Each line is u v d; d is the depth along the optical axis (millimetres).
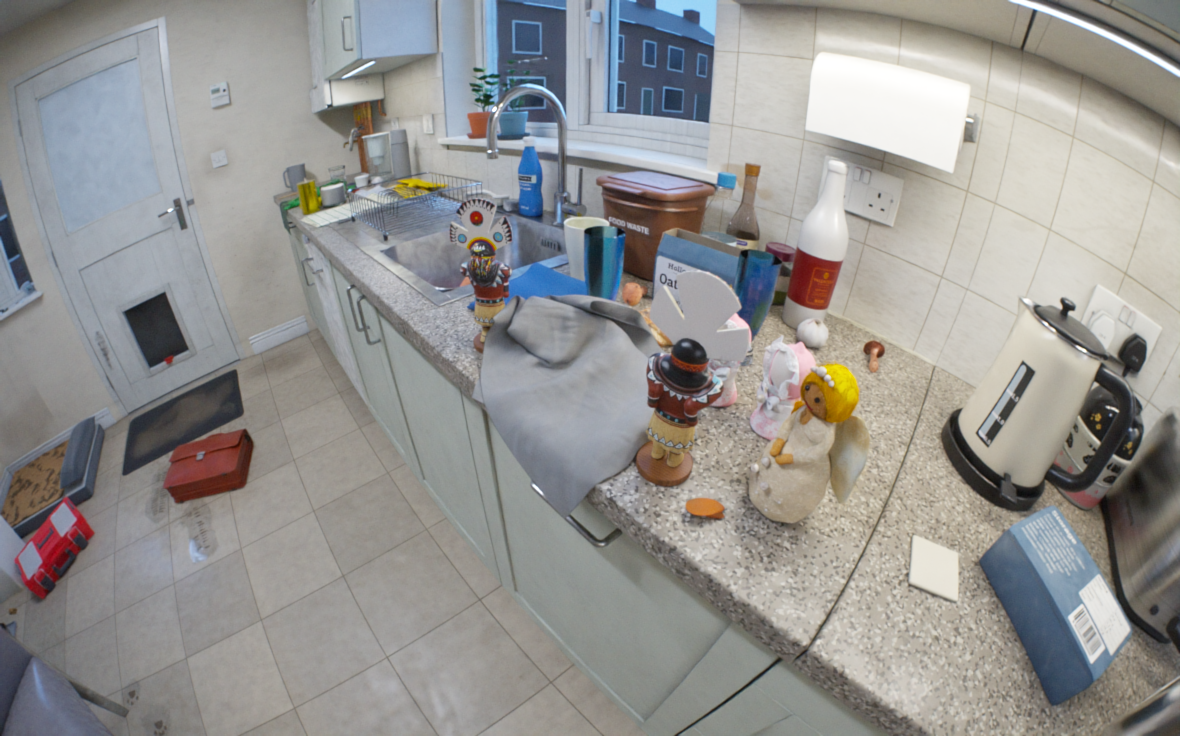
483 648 1059
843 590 305
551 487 456
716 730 521
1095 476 239
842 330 670
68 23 636
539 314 560
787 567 328
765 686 386
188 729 683
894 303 614
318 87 1609
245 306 2127
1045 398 283
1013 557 247
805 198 669
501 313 560
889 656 245
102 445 1561
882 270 610
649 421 440
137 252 1529
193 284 1841
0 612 626
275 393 1975
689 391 351
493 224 1159
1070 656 150
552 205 1210
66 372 1394
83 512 1195
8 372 1079
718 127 733
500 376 547
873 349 584
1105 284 291
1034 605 208
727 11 587
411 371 946
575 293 709
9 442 1147
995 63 305
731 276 598
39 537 904
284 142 1854
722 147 749
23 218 924
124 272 1512
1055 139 284
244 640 968
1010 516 328
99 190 1229
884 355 607
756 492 362
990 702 181
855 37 454
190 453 1427
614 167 989
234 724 747
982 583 274
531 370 558
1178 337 190
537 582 869
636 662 652
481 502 901
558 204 1043
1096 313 313
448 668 1003
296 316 2392
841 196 531
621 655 689
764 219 753
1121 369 294
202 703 765
